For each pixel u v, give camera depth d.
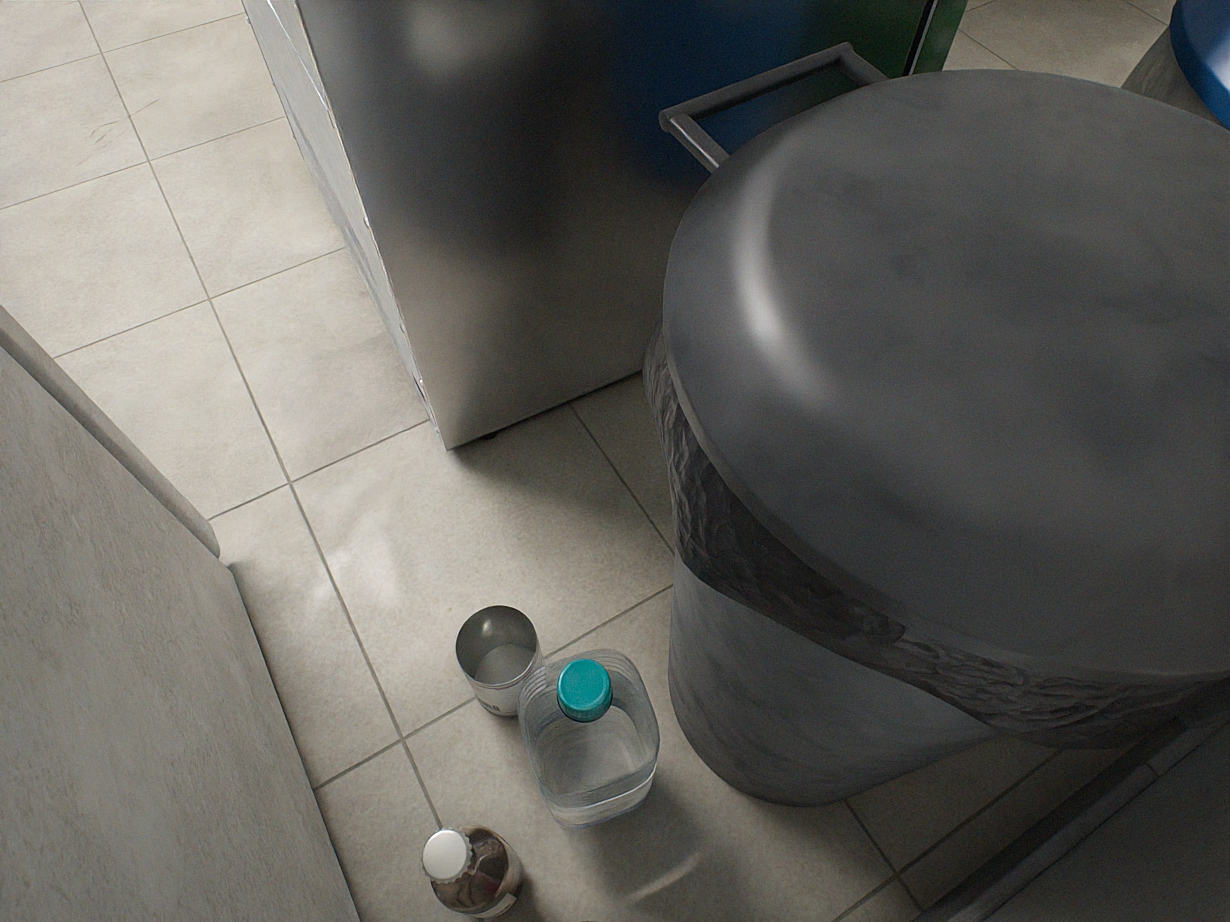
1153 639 0.246
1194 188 0.320
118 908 0.326
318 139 0.764
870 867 0.702
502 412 0.905
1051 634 0.249
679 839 0.714
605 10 0.578
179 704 0.498
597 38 0.593
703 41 0.641
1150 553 0.241
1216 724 0.677
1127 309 0.283
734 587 0.337
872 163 0.329
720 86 0.686
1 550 0.377
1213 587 0.242
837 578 0.273
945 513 0.252
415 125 0.577
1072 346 0.275
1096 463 0.252
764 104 0.727
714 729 0.623
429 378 0.800
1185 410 0.262
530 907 0.686
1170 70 0.466
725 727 0.589
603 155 0.683
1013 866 0.622
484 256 0.708
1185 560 0.241
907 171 0.325
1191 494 0.247
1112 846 0.565
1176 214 0.310
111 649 0.441
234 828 0.486
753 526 0.304
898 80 0.366
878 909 0.685
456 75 0.562
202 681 0.561
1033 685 0.287
